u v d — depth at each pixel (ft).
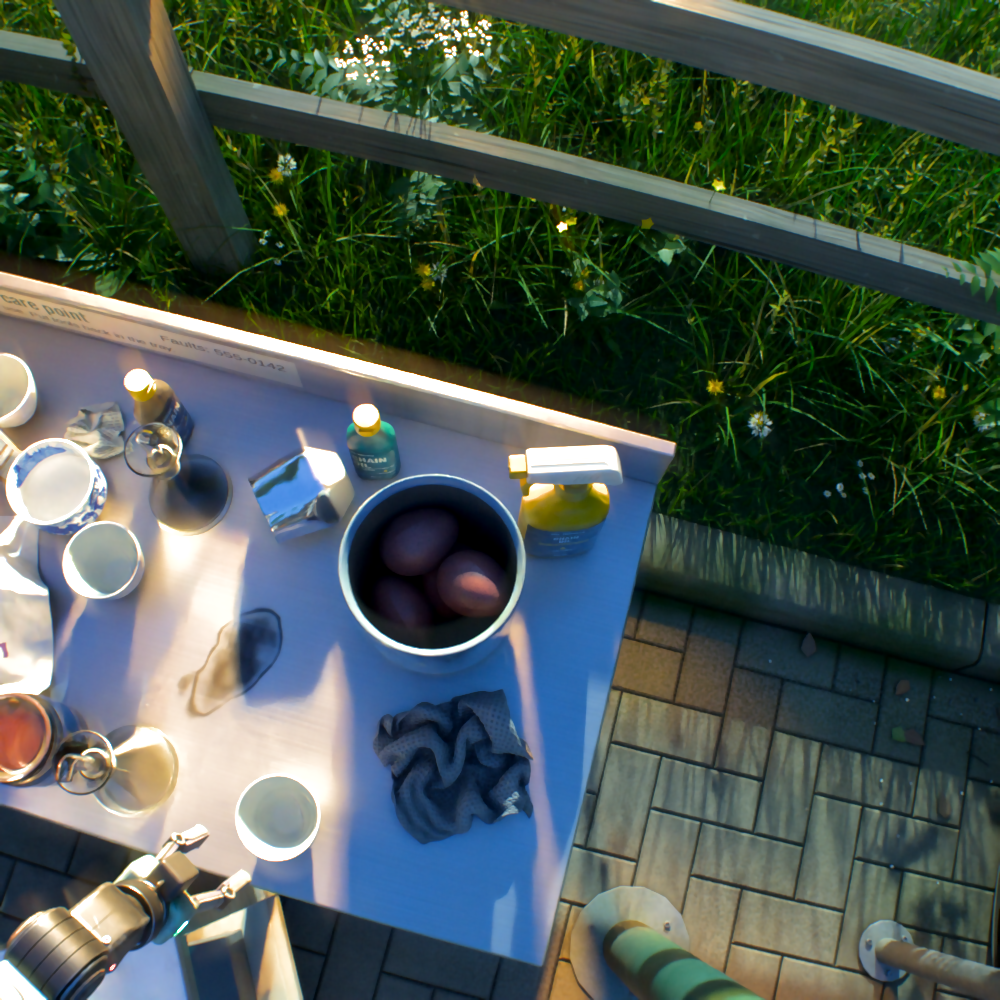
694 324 6.257
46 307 3.235
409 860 2.943
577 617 3.198
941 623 5.836
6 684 3.006
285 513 3.011
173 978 3.084
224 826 2.944
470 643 2.627
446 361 6.136
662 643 6.049
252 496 3.267
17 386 3.282
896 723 5.962
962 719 5.989
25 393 3.295
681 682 5.980
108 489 3.248
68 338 3.410
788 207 5.997
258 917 4.785
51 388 3.349
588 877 5.606
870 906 5.625
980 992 4.331
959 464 6.141
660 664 6.008
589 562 3.256
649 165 6.215
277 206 5.915
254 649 3.111
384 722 3.003
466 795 2.915
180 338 3.198
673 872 5.639
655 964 4.179
